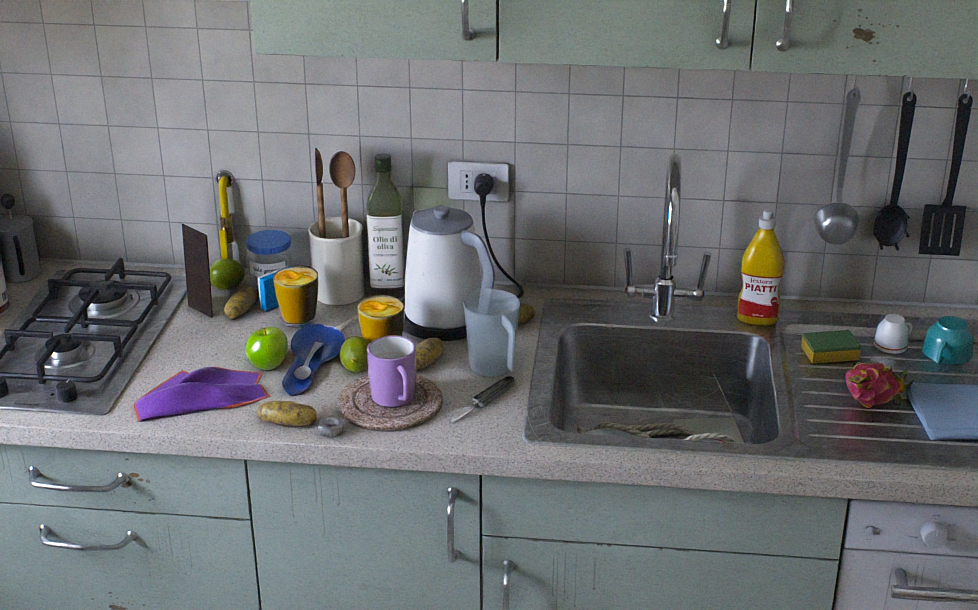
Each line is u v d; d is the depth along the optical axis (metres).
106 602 2.491
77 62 2.621
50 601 2.505
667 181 2.480
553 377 2.425
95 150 2.704
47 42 2.609
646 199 2.624
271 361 2.422
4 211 2.791
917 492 2.154
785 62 2.142
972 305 2.652
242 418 2.309
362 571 2.391
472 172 2.628
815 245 2.630
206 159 2.687
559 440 2.244
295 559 2.395
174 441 2.266
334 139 2.637
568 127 2.573
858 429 2.287
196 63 2.595
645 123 2.553
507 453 2.218
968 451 2.230
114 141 2.691
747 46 2.137
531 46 2.175
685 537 2.281
